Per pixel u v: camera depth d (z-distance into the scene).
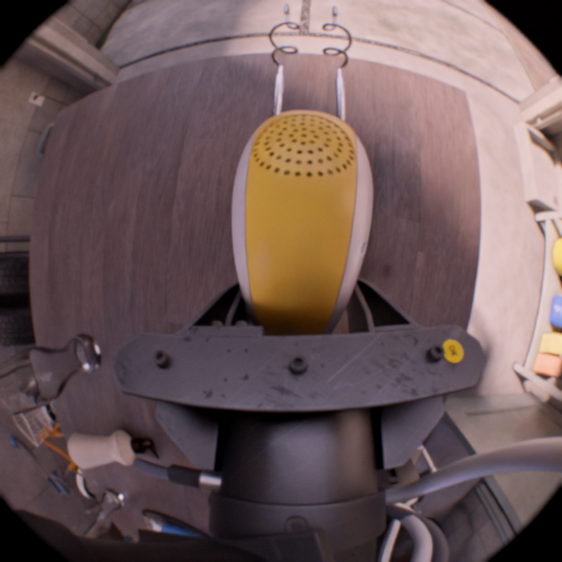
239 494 0.054
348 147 0.091
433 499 1.033
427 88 0.225
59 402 0.372
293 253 0.087
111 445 0.285
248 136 0.265
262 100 0.257
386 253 0.262
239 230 0.098
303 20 0.826
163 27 0.903
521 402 0.775
